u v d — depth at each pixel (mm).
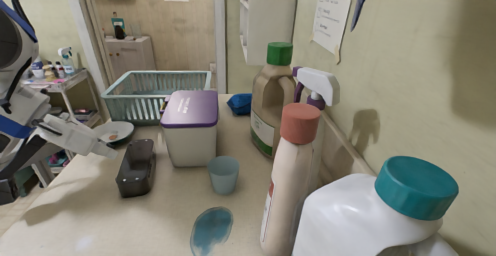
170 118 509
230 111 829
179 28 2823
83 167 556
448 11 273
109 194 486
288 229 337
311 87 397
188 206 464
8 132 383
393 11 363
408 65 334
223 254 382
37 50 422
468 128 251
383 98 389
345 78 514
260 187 513
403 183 161
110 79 1757
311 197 228
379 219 179
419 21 314
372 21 416
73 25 1492
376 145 408
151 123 723
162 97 673
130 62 2665
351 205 197
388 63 376
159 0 2660
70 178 524
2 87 379
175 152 532
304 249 240
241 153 618
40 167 960
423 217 161
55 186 502
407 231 168
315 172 460
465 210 255
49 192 487
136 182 462
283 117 284
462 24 257
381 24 392
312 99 402
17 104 385
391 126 370
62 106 1774
